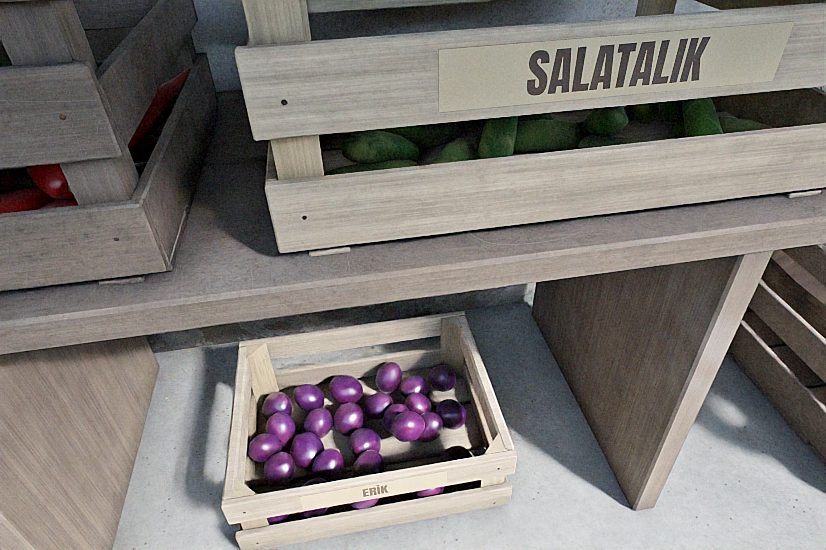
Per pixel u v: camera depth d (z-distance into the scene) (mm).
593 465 761
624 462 711
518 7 710
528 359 921
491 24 717
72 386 640
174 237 398
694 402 574
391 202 374
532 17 721
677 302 550
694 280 518
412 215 384
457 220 393
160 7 443
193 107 504
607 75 345
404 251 404
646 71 348
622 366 682
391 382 834
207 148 540
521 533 689
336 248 402
